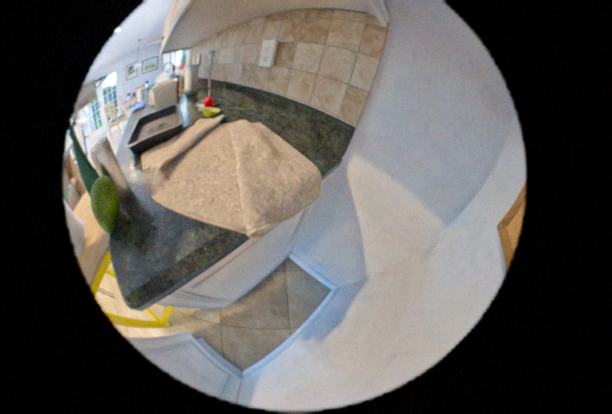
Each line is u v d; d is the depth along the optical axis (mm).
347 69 306
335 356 206
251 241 333
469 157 176
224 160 319
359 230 529
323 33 277
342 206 538
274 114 530
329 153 440
